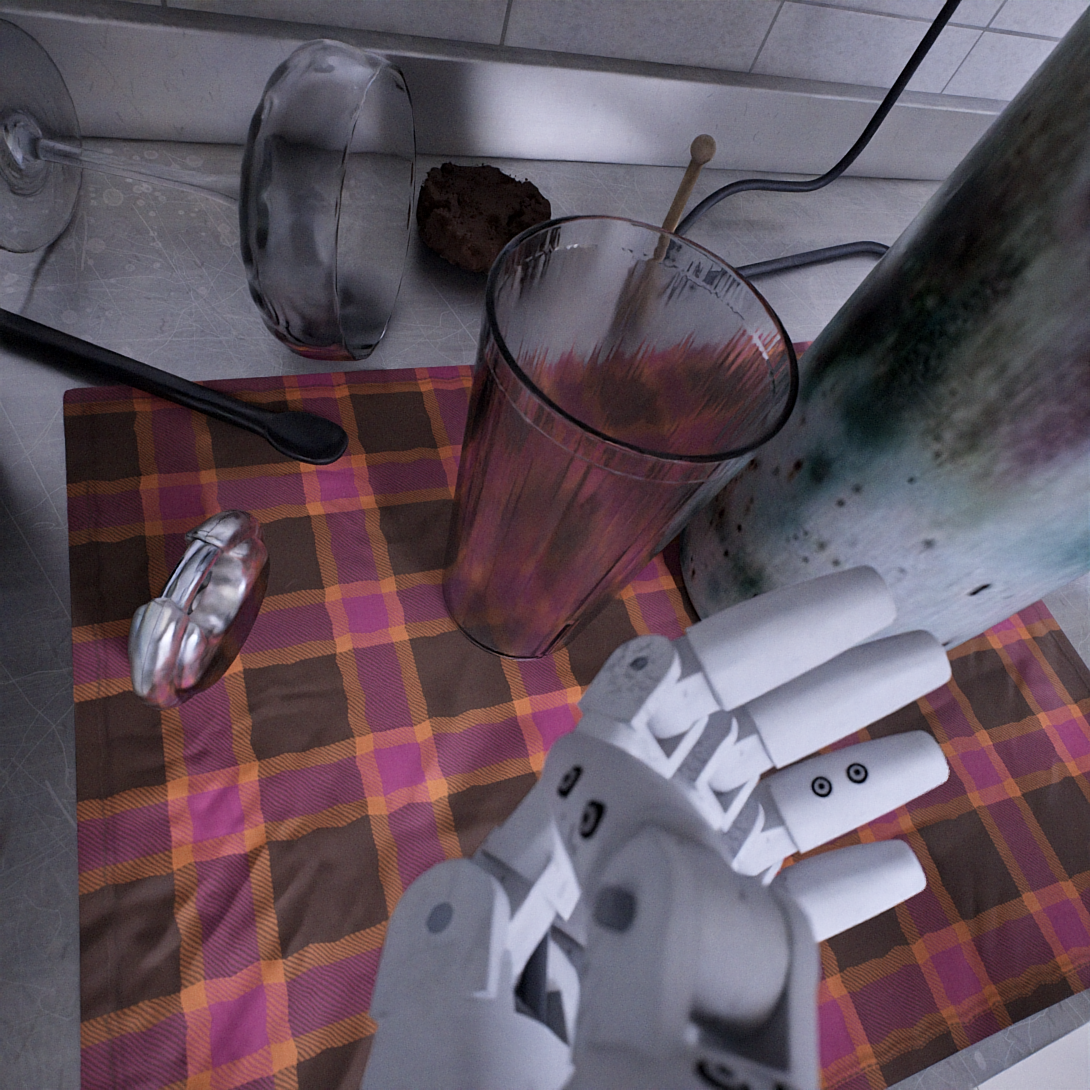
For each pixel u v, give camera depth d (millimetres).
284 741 273
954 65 562
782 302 489
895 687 122
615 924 57
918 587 255
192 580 225
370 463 343
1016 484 212
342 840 262
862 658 124
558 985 100
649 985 53
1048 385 191
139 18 367
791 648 111
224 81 398
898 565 252
